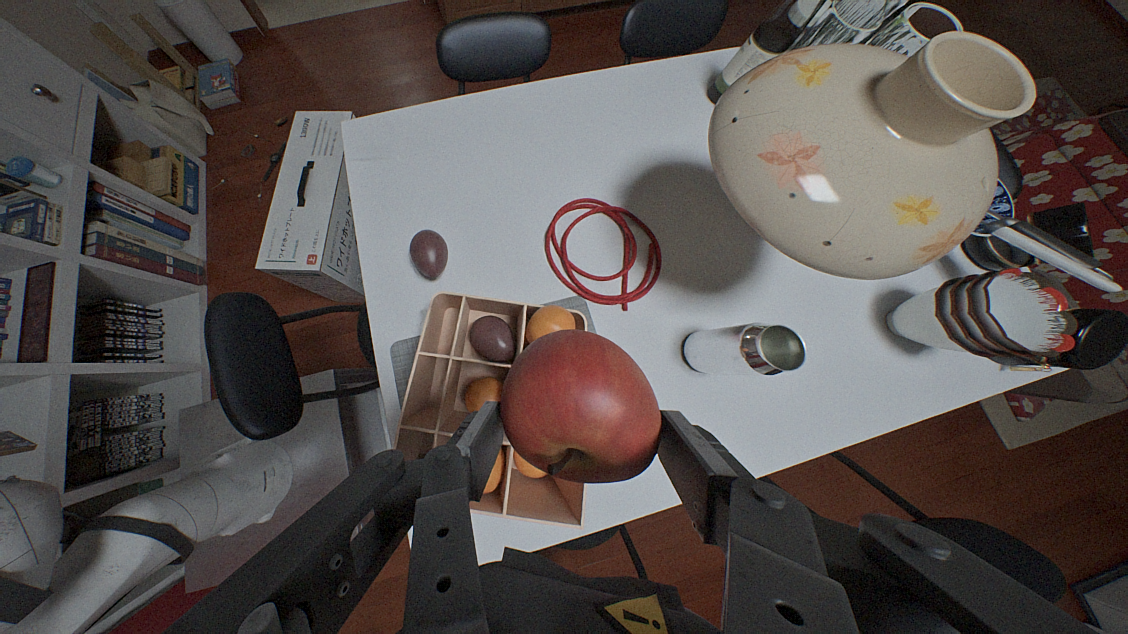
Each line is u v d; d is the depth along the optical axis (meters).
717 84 0.448
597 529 0.331
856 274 0.213
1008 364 0.369
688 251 0.409
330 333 1.082
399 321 0.384
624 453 0.079
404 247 0.407
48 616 0.228
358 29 1.430
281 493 0.496
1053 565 0.347
